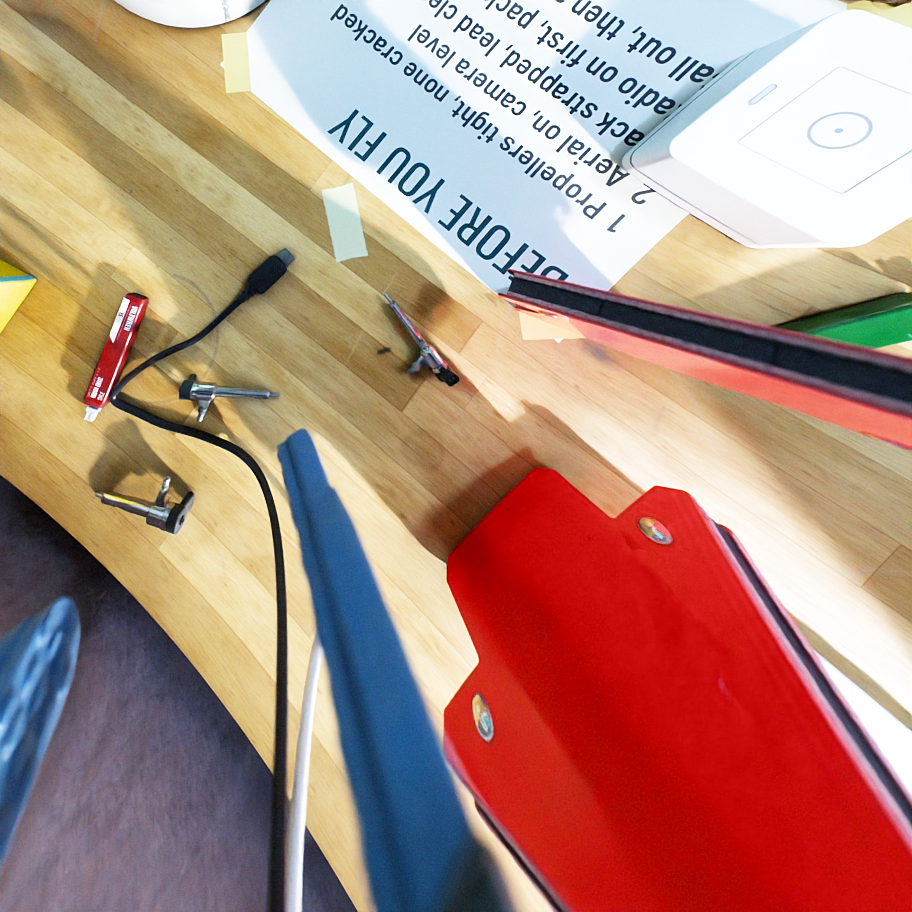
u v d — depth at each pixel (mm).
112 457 144
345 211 144
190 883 124
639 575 101
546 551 116
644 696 90
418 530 137
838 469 133
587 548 110
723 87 130
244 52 150
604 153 140
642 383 136
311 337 143
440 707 135
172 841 125
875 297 135
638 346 101
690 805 82
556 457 136
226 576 140
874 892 73
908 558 132
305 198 146
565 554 112
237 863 132
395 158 144
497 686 106
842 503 133
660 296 137
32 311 149
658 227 138
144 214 149
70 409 146
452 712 109
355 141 146
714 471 134
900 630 131
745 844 78
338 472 139
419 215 143
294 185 146
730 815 80
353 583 52
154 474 143
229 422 143
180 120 150
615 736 90
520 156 142
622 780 87
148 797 127
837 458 133
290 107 148
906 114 123
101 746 126
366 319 142
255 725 137
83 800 119
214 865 129
